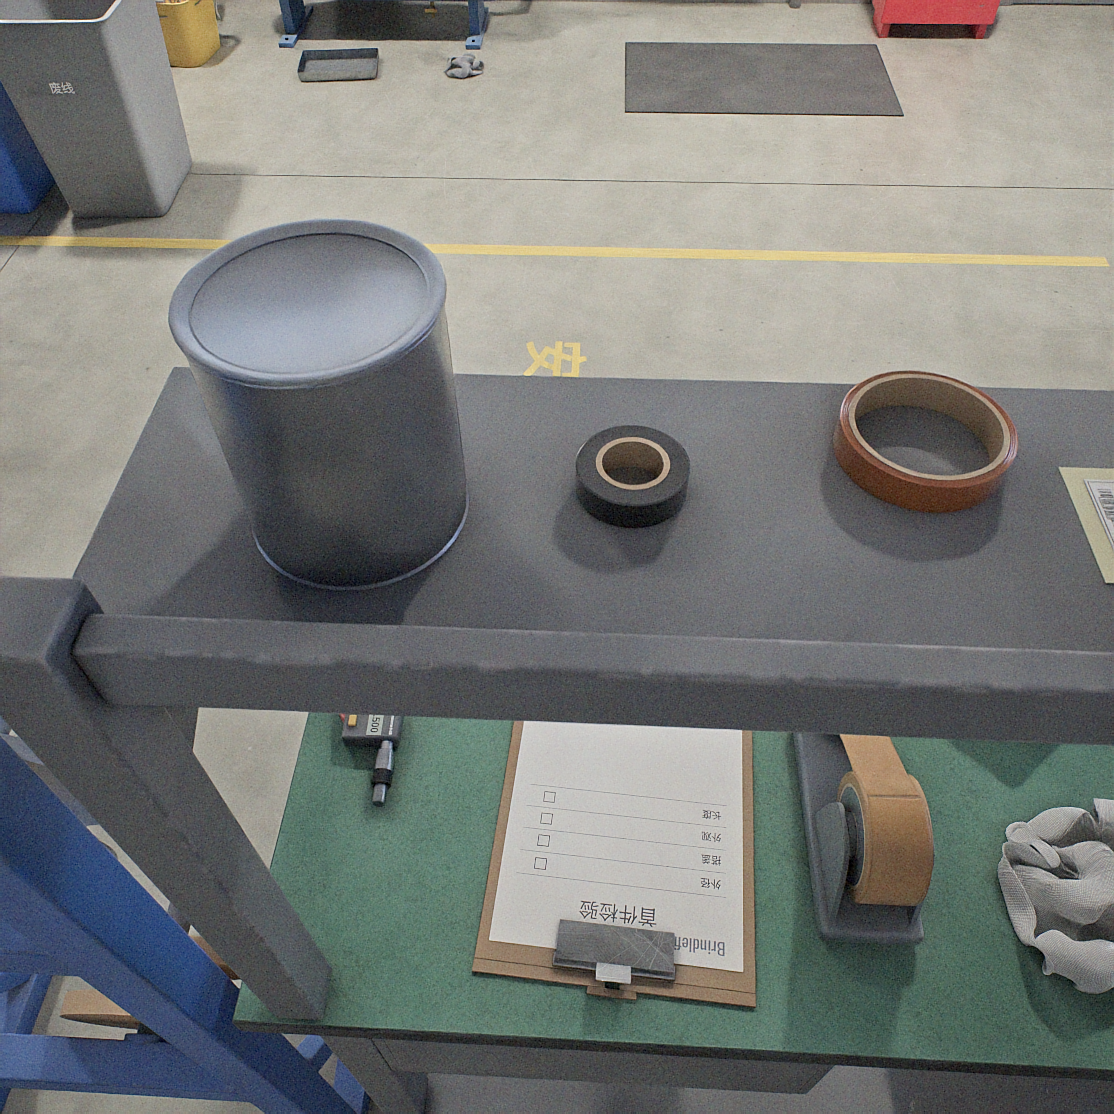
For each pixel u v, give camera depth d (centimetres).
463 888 81.5
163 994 69.7
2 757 49.4
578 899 80.4
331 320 38.4
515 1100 124.8
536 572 46.1
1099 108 339.4
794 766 88.5
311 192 309.2
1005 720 36.2
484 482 50.0
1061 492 49.0
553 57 372.2
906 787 73.2
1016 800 86.0
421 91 354.8
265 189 310.8
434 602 45.0
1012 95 346.7
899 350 253.4
